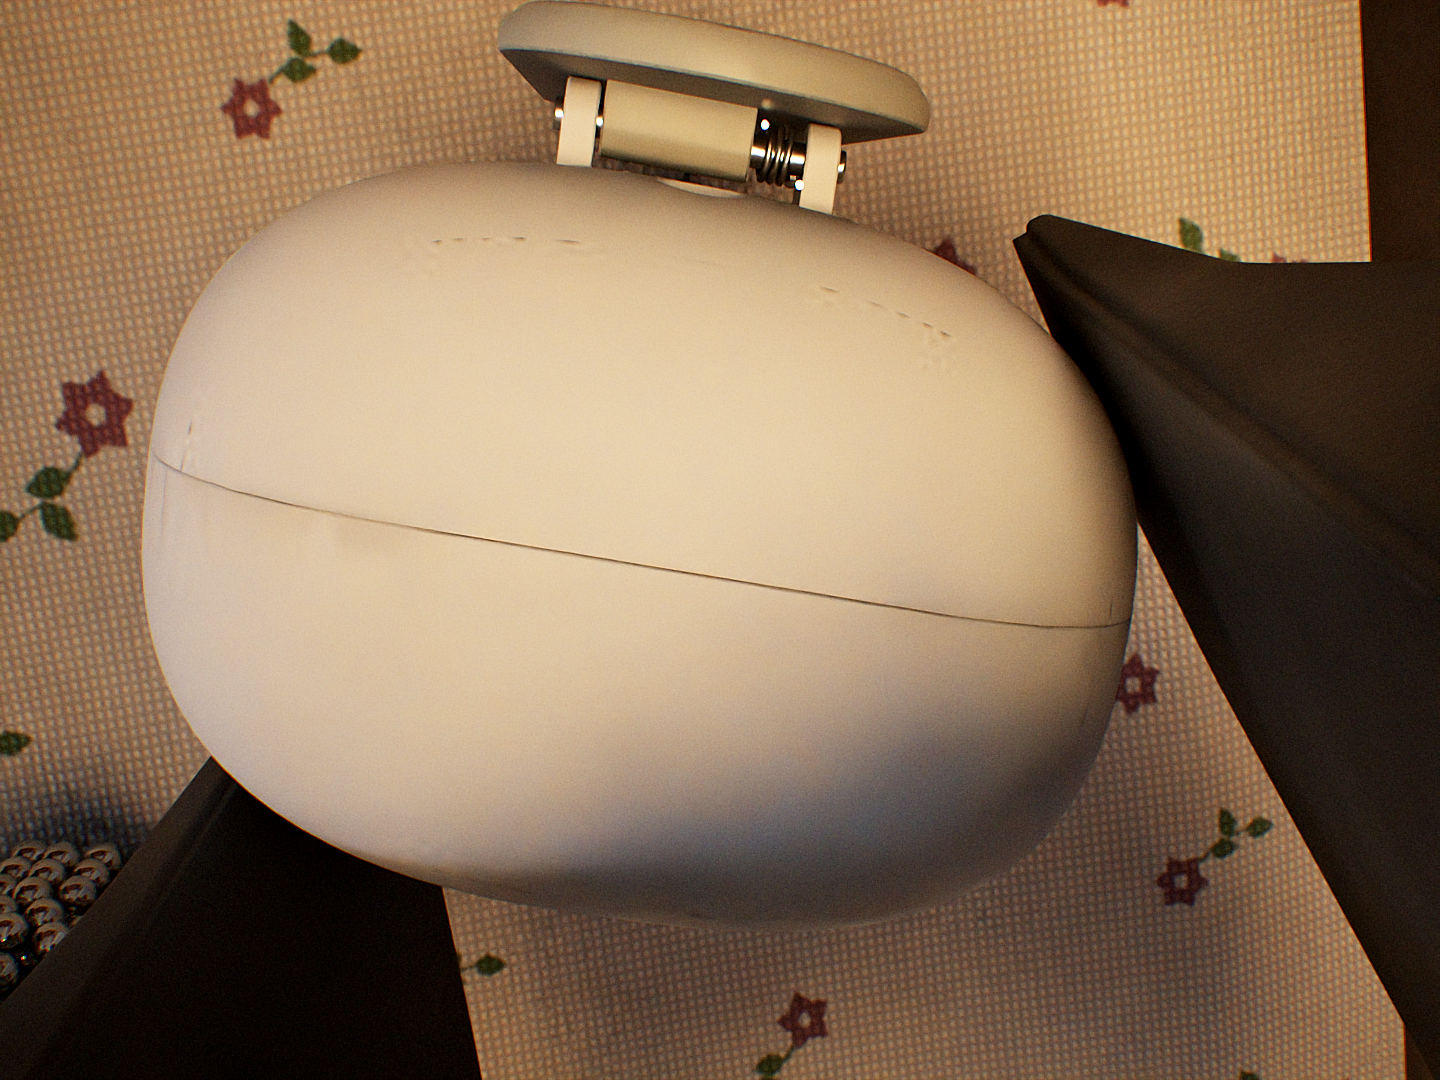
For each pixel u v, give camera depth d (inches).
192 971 3.19
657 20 3.00
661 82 3.36
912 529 3.09
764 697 3.12
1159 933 8.87
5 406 7.98
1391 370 2.25
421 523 3.02
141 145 7.78
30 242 7.84
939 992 8.94
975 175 8.05
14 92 7.67
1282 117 8.32
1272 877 8.95
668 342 3.04
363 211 3.16
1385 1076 9.46
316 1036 3.49
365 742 3.11
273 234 3.22
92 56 7.67
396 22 7.76
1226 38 8.17
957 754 3.19
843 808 3.19
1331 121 8.40
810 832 3.20
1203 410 2.54
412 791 3.14
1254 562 2.69
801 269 3.16
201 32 7.68
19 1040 2.92
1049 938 8.88
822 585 3.09
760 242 3.19
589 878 3.25
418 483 3.01
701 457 3.04
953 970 8.92
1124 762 8.68
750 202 3.36
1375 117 13.14
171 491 3.14
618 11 3.03
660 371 3.03
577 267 3.06
